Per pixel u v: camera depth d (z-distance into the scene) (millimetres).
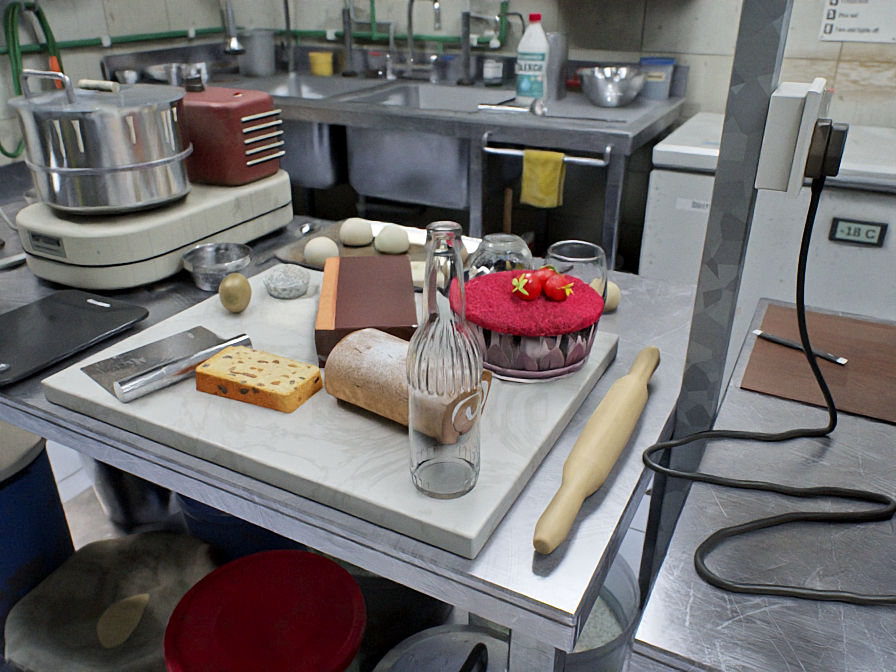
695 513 635
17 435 1358
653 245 2069
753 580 566
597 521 627
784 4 597
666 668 513
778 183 634
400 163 2411
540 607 547
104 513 1680
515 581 566
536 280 777
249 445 685
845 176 1731
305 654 1007
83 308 979
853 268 1848
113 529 1632
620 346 915
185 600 1090
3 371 826
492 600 570
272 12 3138
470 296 804
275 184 1252
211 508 1640
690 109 2502
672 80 2461
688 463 806
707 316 730
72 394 772
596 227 2828
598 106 2306
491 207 3009
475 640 972
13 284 1102
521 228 2982
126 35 2838
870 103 2253
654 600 548
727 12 2338
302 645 1020
